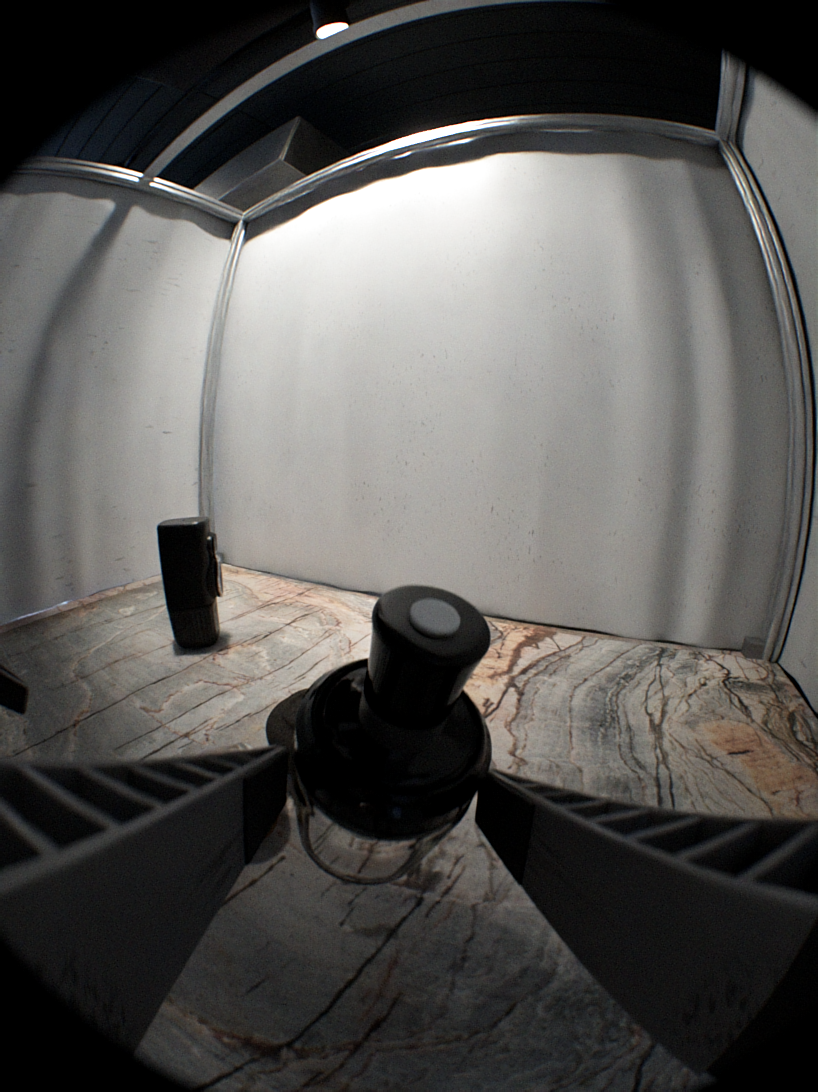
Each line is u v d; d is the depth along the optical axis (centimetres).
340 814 8.1
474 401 52.8
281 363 64.6
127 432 55.7
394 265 52.0
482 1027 6.7
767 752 22.6
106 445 52.2
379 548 64.7
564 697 35.9
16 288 17.3
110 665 32.0
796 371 29.8
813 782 16.8
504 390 50.5
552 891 5.2
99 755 18.9
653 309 39.1
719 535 42.6
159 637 41.3
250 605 56.3
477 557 57.6
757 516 40.2
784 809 15.7
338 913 13.2
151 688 30.1
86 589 51.5
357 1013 7.1
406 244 49.9
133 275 42.6
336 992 8.2
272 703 32.2
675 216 32.4
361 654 43.7
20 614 36.4
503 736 30.0
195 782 5.3
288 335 62.7
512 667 42.2
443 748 9.3
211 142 53.5
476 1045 5.6
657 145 26.6
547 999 8.0
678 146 24.6
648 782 22.9
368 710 8.6
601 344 44.2
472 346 51.0
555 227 40.7
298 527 69.7
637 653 45.0
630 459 46.2
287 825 18.8
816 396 29.2
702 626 45.7
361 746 8.7
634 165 30.7
